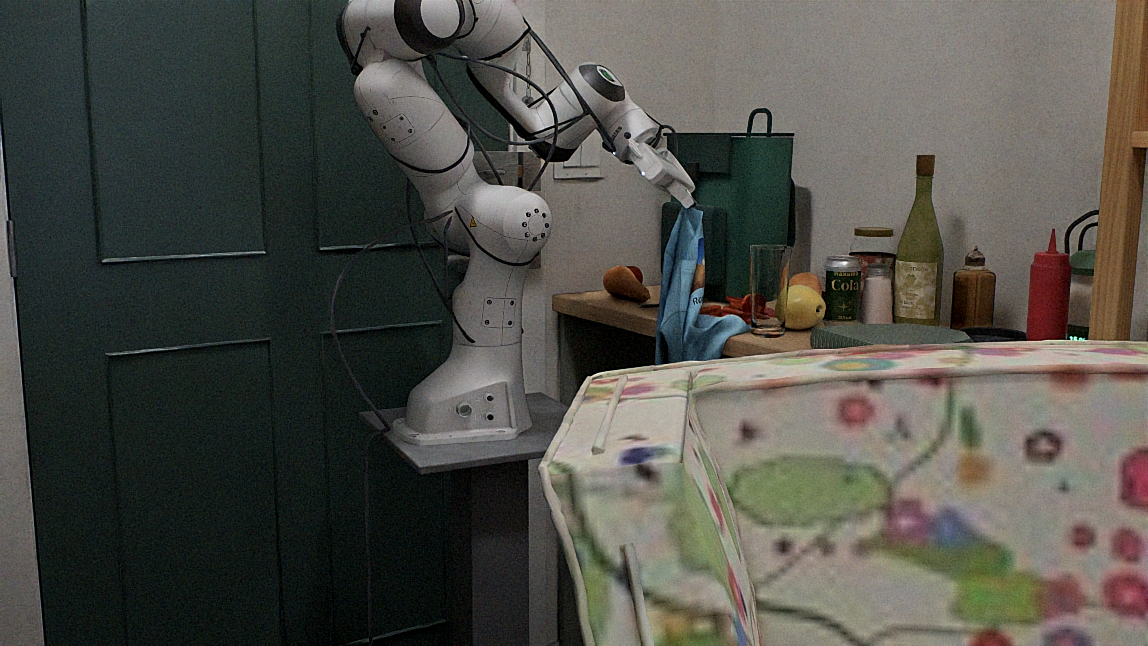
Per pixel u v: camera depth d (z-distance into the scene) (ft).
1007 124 5.991
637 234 7.844
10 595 5.835
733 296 7.011
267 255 6.396
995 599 2.416
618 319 6.771
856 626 2.441
